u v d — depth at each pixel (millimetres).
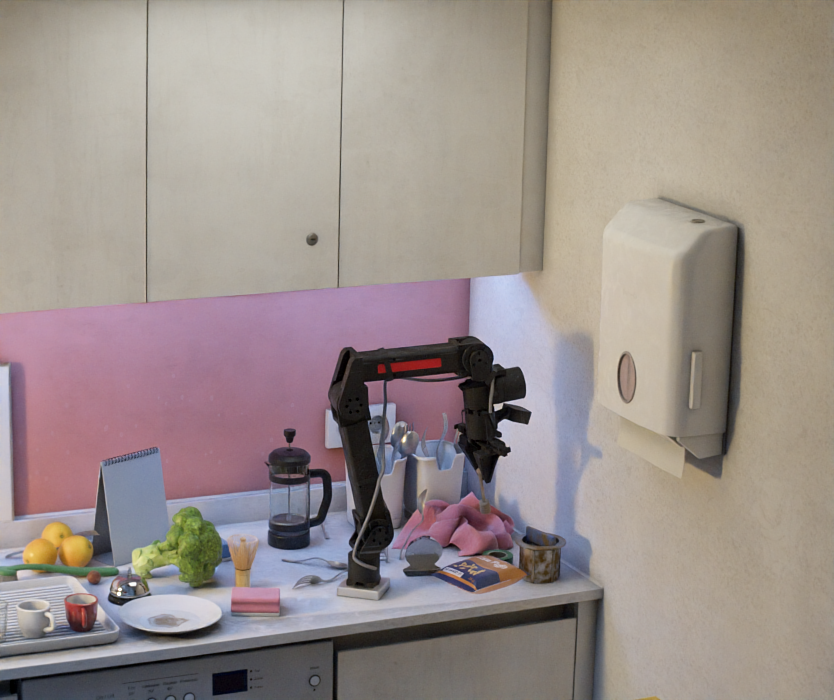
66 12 3935
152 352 4509
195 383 4564
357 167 4243
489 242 4398
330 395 4199
